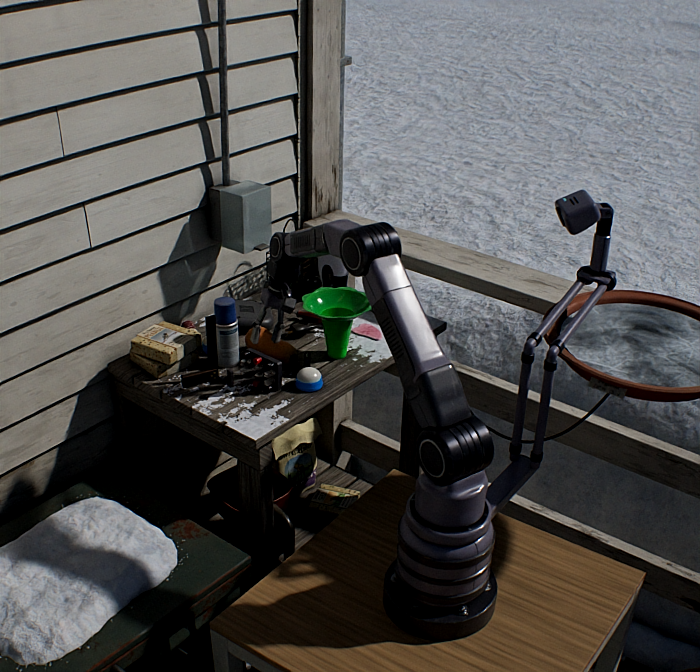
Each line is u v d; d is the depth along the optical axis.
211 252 2.161
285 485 2.176
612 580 1.668
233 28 1.976
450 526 1.465
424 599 1.521
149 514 1.821
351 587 1.652
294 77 2.181
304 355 1.948
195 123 1.989
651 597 2.261
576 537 2.227
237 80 2.037
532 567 1.703
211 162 2.068
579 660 1.489
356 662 1.488
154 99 1.866
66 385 1.919
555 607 1.606
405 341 1.451
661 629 2.252
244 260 2.254
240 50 2.008
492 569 1.699
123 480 1.918
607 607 1.603
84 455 2.026
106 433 2.064
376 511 1.851
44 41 1.602
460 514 1.455
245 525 1.896
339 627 1.560
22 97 1.607
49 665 1.446
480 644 1.527
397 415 2.726
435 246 2.232
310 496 2.474
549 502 2.425
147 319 2.064
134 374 1.935
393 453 2.535
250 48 2.030
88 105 1.741
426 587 1.512
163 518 1.812
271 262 1.766
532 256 3.717
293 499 2.461
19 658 1.447
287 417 1.802
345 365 1.989
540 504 2.441
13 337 1.777
